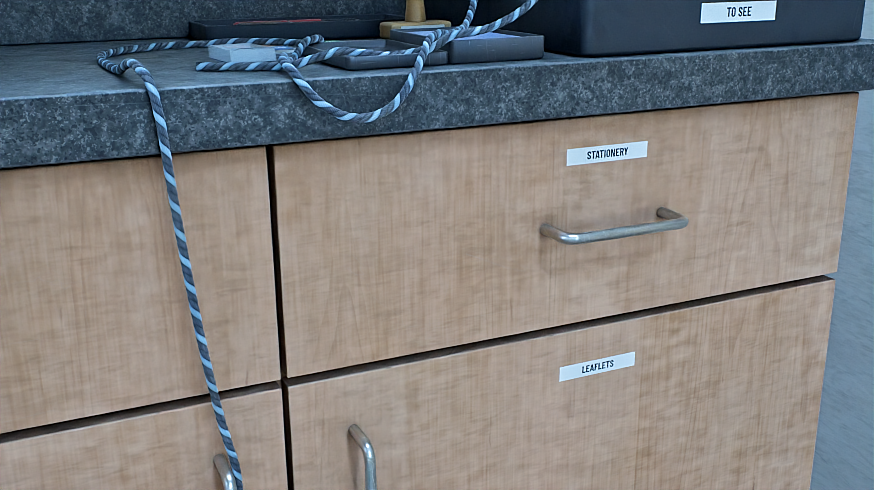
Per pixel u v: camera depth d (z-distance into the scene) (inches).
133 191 21.48
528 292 26.88
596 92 25.22
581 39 25.28
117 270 21.81
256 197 22.74
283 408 25.28
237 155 22.26
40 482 22.39
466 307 26.13
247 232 22.88
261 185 22.71
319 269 23.95
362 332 24.96
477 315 26.35
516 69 24.02
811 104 29.50
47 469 22.38
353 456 25.89
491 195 25.49
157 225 21.91
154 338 22.62
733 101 27.31
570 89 24.86
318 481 25.63
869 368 41.28
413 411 26.32
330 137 22.42
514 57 24.79
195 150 21.18
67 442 22.41
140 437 23.14
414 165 24.28
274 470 24.97
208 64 23.18
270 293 23.56
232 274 23.01
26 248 20.84
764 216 29.94
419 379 26.12
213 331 23.20
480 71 23.60
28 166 20.54
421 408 26.41
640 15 25.59
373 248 24.43
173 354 22.92
